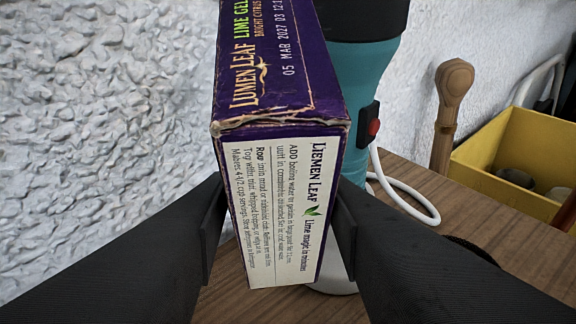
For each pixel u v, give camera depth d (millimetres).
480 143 690
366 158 236
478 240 307
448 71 446
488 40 588
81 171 216
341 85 198
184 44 229
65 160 207
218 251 302
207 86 252
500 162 819
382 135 466
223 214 98
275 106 67
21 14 167
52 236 220
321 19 174
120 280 51
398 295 51
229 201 85
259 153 72
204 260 73
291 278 125
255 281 123
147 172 247
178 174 265
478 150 701
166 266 56
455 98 461
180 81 237
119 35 200
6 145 184
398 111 469
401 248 62
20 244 209
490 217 330
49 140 197
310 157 75
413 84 467
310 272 123
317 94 71
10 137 184
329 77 76
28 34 172
